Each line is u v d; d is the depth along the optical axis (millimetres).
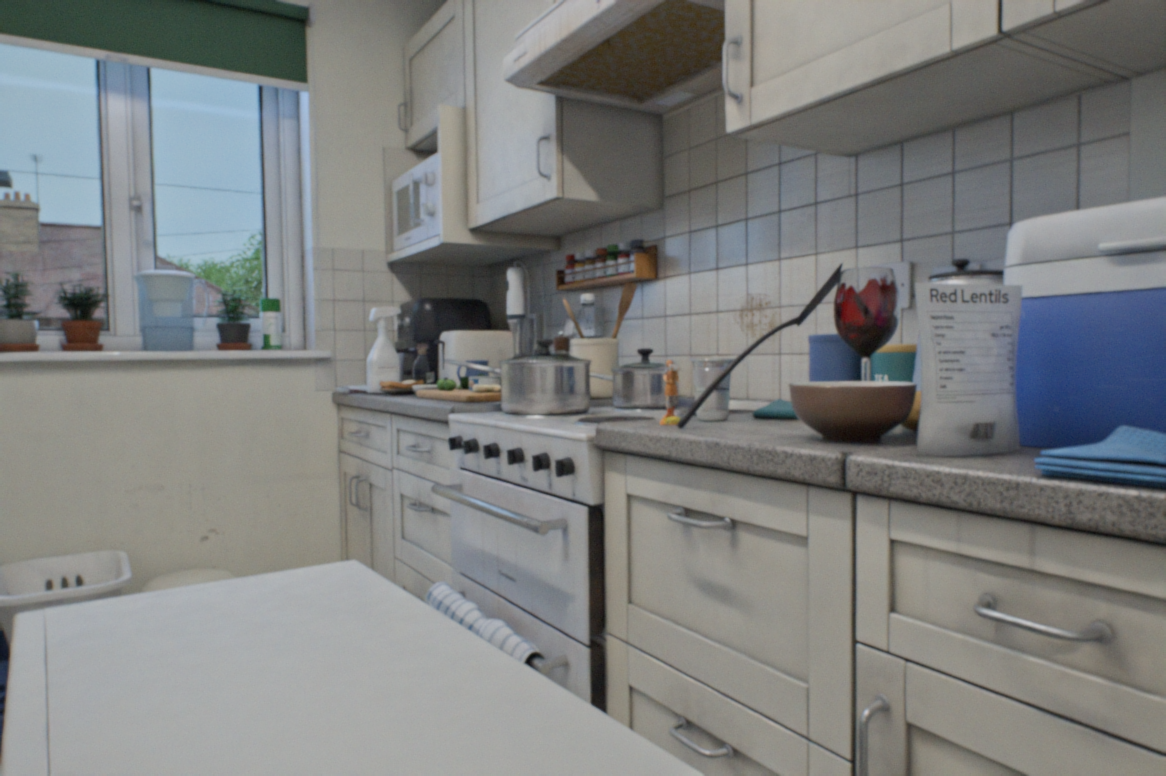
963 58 1041
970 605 748
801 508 917
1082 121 1189
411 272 2854
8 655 2235
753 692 996
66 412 2326
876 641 833
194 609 808
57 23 2272
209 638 723
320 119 2675
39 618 786
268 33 2565
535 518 1423
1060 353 829
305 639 717
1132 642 630
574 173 1928
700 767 1103
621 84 1855
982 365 808
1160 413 754
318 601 830
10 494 2262
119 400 2395
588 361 1679
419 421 2019
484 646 693
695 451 1048
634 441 1168
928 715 783
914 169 1435
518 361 1631
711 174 1908
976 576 742
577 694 1315
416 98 2726
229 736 533
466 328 2655
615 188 1991
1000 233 1303
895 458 794
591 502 1283
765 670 976
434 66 2573
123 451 2404
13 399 2259
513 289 2390
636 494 1202
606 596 1284
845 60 1163
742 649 1021
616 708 1270
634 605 1225
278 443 2635
